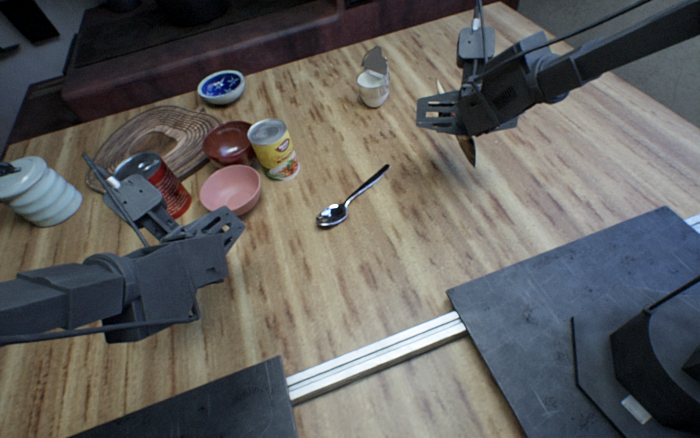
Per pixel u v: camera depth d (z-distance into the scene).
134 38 1.243
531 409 0.391
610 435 0.369
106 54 1.192
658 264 0.473
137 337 0.242
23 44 1.484
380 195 0.648
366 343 0.490
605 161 0.634
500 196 0.615
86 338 0.544
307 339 0.503
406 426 0.426
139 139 0.808
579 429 0.375
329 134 0.767
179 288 0.278
